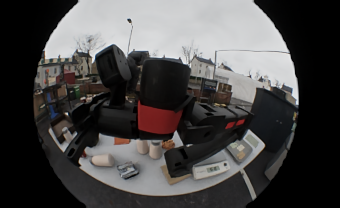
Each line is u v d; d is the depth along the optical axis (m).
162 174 0.206
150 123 0.082
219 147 0.163
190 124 0.095
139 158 0.263
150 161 0.258
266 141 0.523
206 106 0.150
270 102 0.537
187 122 0.099
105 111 0.078
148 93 0.077
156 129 0.085
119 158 0.236
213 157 0.241
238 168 0.162
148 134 0.089
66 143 0.136
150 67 0.069
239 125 0.153
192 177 0.189
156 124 0.082
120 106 0.085
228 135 0.184
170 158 0.165
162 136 0.095
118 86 0.081
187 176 0.189
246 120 0.163
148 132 0.088
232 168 0.178
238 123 0.147
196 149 0.178
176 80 0.071
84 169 0.104
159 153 0.268
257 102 0.875
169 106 0.079
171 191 0.138
